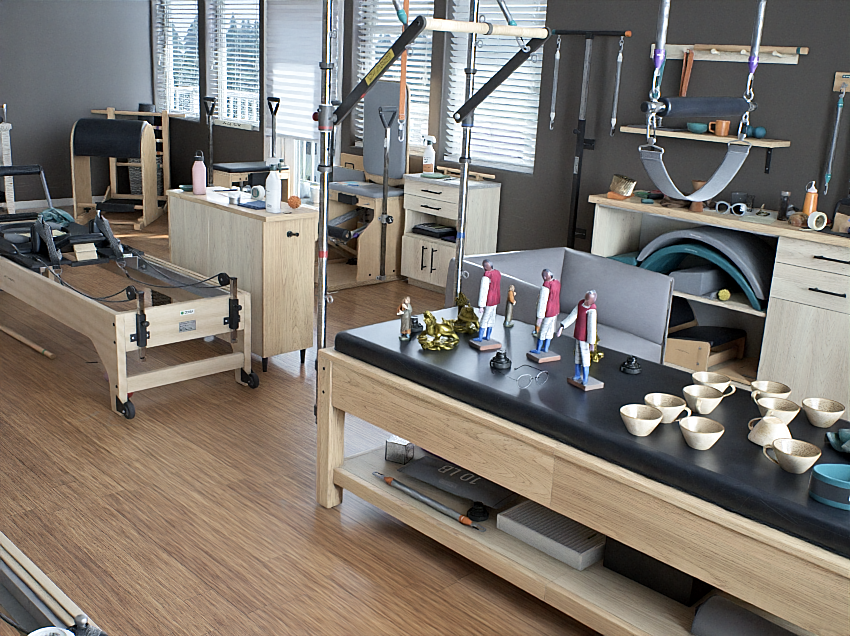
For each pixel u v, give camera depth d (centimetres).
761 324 494.2
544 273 288.5
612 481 233.2
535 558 270.9
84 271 645.5
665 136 520.8
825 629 197.9
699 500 218.4
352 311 579.3
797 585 201.0
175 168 921.6
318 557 295.9
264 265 443.4
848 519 198.4
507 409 260.1
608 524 236.3
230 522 314.9
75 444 369.4
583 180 566.1
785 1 460.6
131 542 299.2
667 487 224.3
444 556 300.2
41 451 361.6
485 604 274.9
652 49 516.1
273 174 441.5
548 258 425.5
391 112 648.9
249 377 436.2
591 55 547.9
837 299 415.6
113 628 254.9
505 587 284.3
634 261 496.2
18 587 194.8
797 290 428.4
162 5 907.2
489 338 307.0
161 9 907.0
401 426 290.1
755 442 235.8
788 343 435.6
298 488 341.8
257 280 449.2
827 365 423.7
